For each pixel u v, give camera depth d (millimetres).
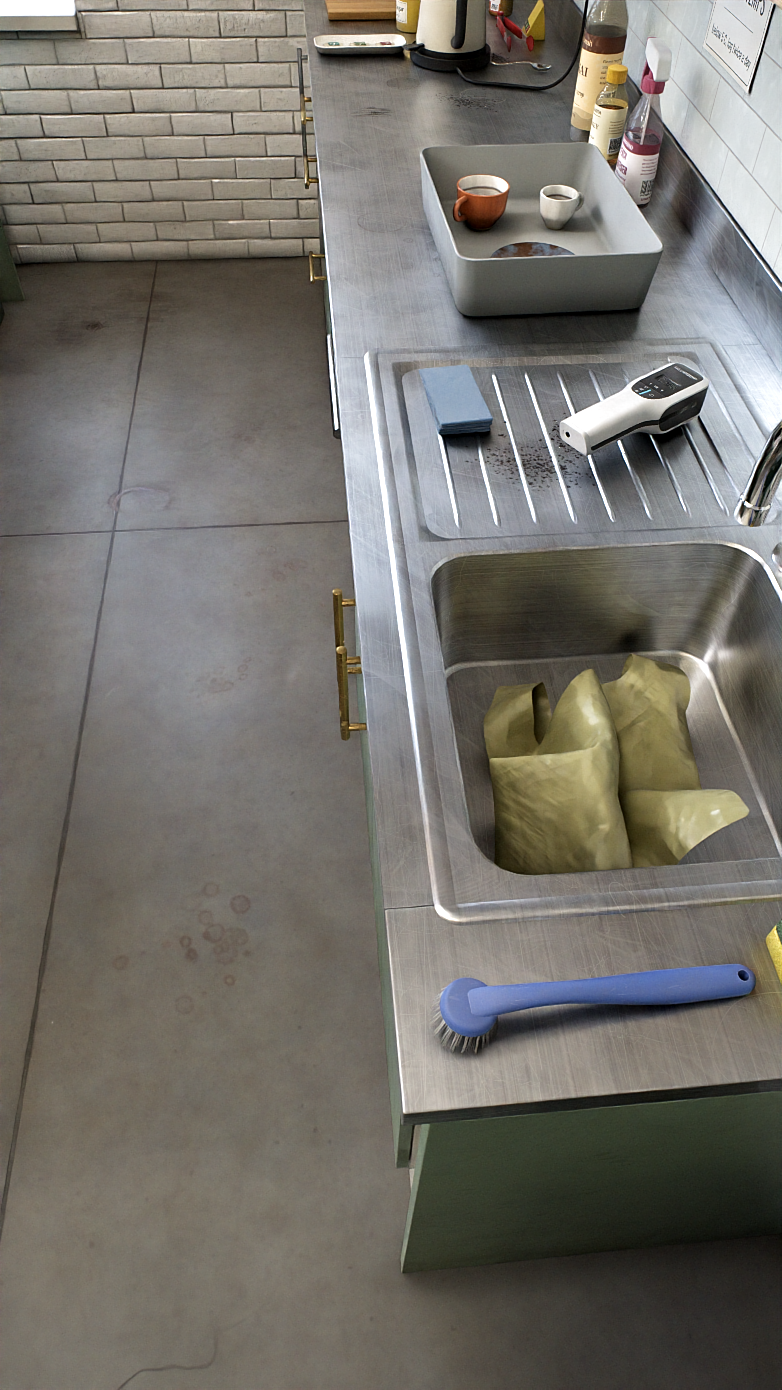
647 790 965
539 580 1024
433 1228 1026
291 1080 1492
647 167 1494
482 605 1044
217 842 1772
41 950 1626
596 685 989
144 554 2293
